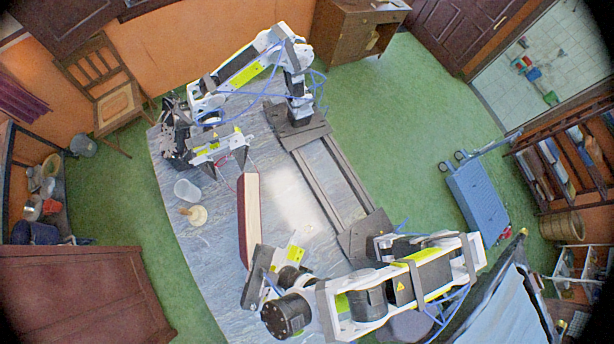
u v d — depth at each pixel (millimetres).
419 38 2523
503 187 1816
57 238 964
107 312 663
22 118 826
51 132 1121
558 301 1082
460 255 311
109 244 1210
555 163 1433
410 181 1689
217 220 722
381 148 1770
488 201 1520
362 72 2094
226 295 630
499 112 2297
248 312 617
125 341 661
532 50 2785
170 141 624
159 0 937
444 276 251
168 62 1398
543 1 1071
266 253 329
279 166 824
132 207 1343
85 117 1268
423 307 227
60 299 481
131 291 916
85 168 1381
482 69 2063
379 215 748
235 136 514
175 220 700
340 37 1559
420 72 2263
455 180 1546
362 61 2165
